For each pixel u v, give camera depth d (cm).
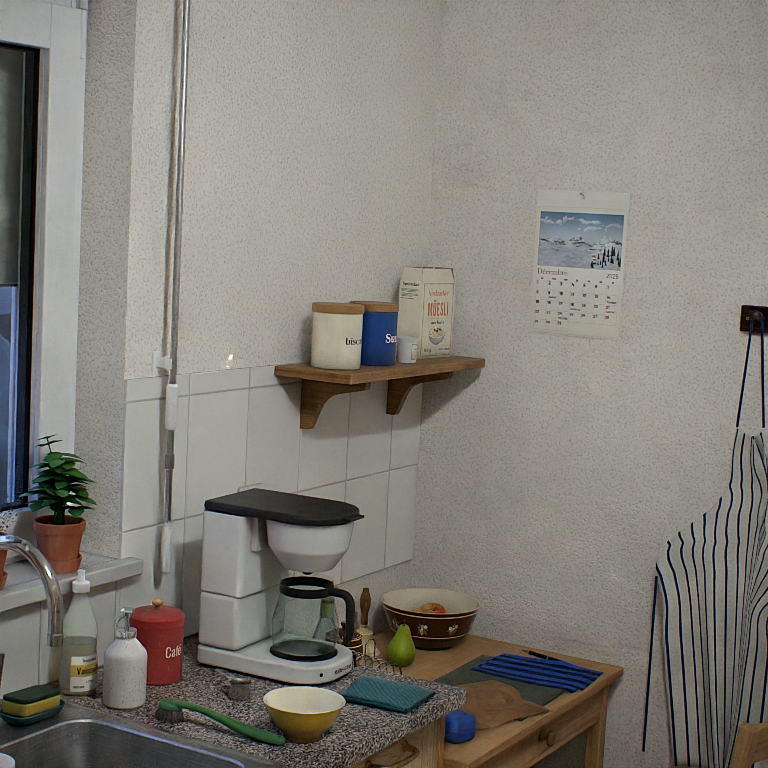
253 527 282.5
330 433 345.0
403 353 343.4
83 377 287.2
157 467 291.9
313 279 333.8
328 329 318.7
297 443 333.6
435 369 343.7
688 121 339.6
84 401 287.5
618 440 353.9
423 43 364.7
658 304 346.3
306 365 325.9
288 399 328.7
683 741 346.8
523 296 364.2
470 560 377.0
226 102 300.0
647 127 344.8
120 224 279.7
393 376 327.4
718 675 337.2
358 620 366.5
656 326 347.0
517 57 360.7
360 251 349.6
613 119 349.0
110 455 285.0
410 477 380.0
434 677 337.9
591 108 351.6
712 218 338.2
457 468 377.1
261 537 283.7
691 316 342.4
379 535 369.4
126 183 278.3
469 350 373.0
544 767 370.1
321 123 330.1
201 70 292.1
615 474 354.9
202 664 287.9
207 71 293.8
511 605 371.8
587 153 352.9
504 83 362.9
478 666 346.5
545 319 360.9
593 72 350.8
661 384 347.3
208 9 292.1
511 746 308.9
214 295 303.2
